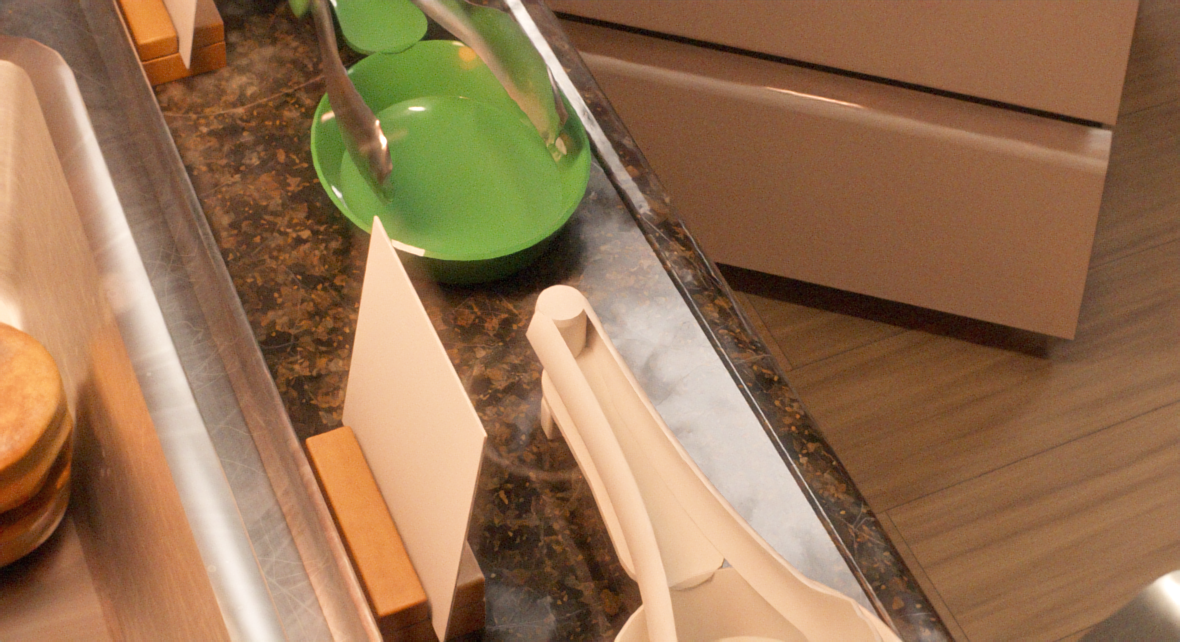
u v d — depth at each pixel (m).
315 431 0.715
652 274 0.773
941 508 2.013
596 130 0.837
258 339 0.743
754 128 2.090
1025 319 2.132
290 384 0.729
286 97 0.834
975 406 2.106
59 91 0.697
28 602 0.640
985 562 1.970
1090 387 2.130
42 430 0.634
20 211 0.717
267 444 0.687
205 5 0.840
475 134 0.816
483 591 0.653
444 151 0.808
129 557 0.624
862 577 0.680
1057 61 1.967
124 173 0.777
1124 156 2.379
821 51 2.024
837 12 1.997
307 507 0.664
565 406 0.700
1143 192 2.338
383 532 0.660
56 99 0.694
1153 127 2.417
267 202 0.792
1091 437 2.083
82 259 0.653
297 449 0.671
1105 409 2.110
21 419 0.633
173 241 0.753
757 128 2.089
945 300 2.143
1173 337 2.183
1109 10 1.926
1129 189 2.341
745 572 0.651
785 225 2.143
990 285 2.120
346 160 0.803
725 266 2.230
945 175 2.064
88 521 0.658
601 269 0.774
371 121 0.752
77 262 0.659
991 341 2.169
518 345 0.746
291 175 0.802
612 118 0.847
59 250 0.677
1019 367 2.145
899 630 0.674
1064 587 1.953
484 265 0.751
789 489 0.705
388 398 0.665
